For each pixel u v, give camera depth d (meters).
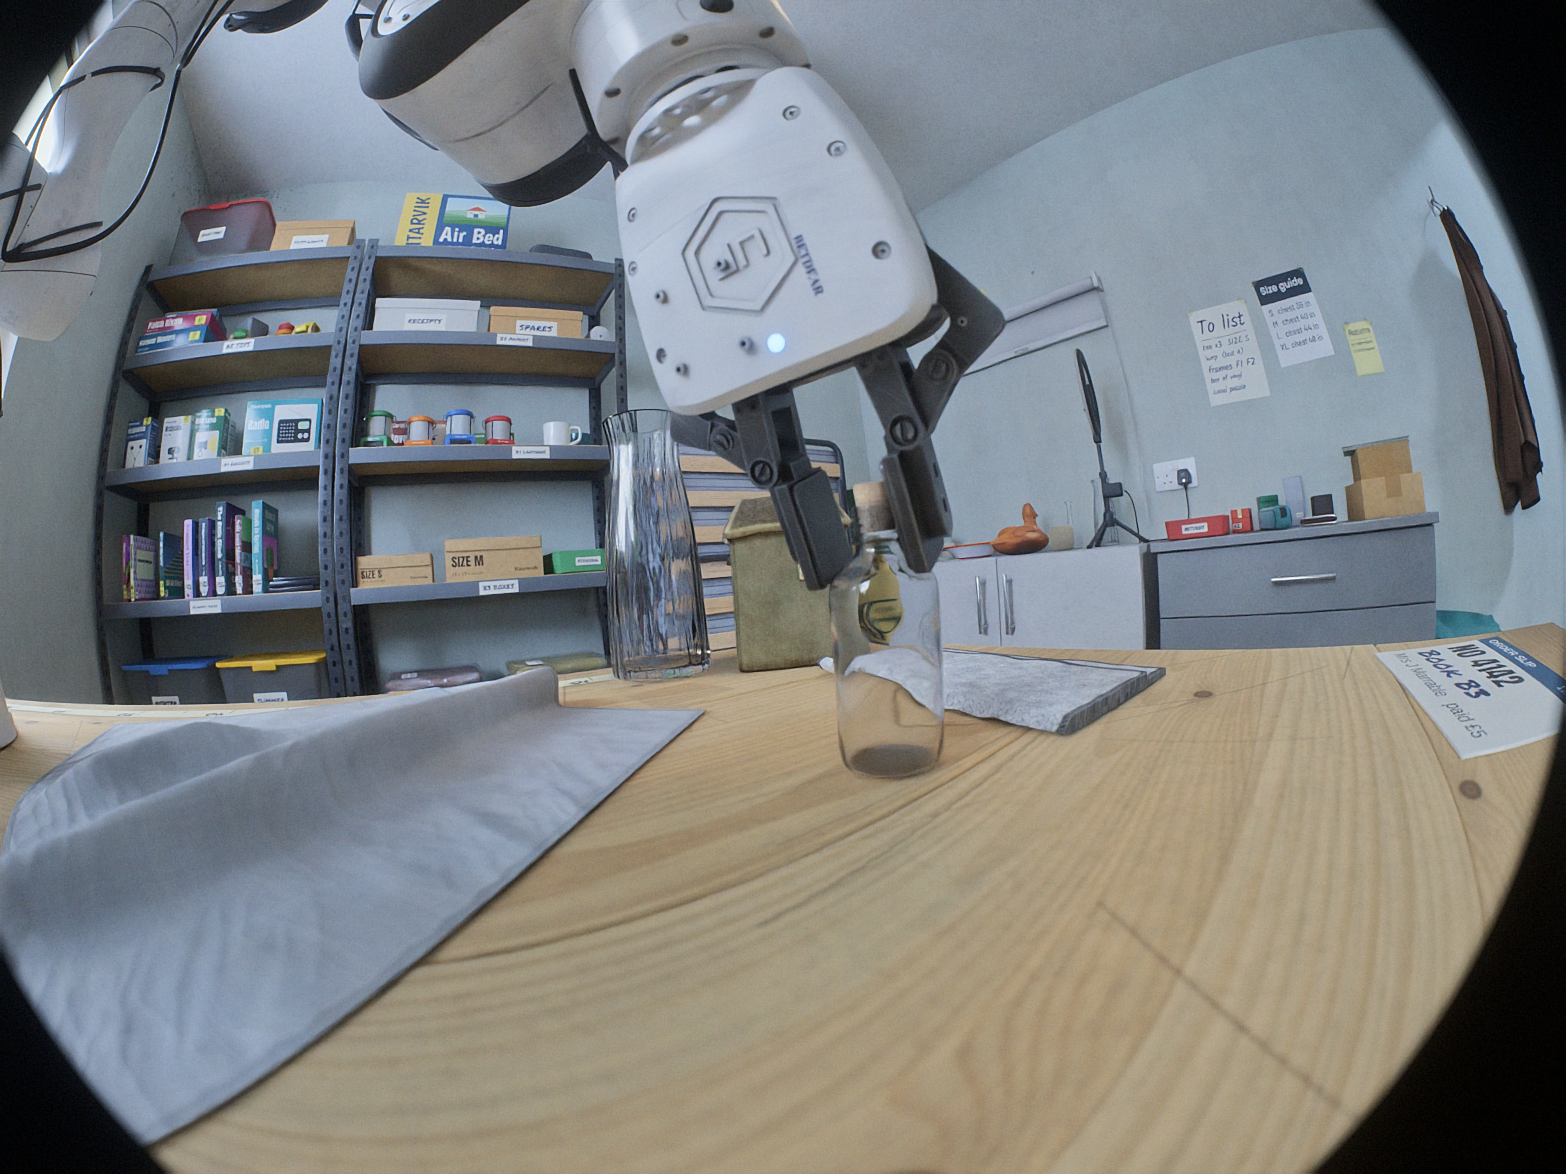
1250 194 0.742
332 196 1.156
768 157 0.125
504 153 0.190
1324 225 0.551
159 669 0.685
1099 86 0.963
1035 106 1.156
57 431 0.374
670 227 0.149
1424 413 0.406
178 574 0.799
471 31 0.108
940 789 0.147
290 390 1.136
